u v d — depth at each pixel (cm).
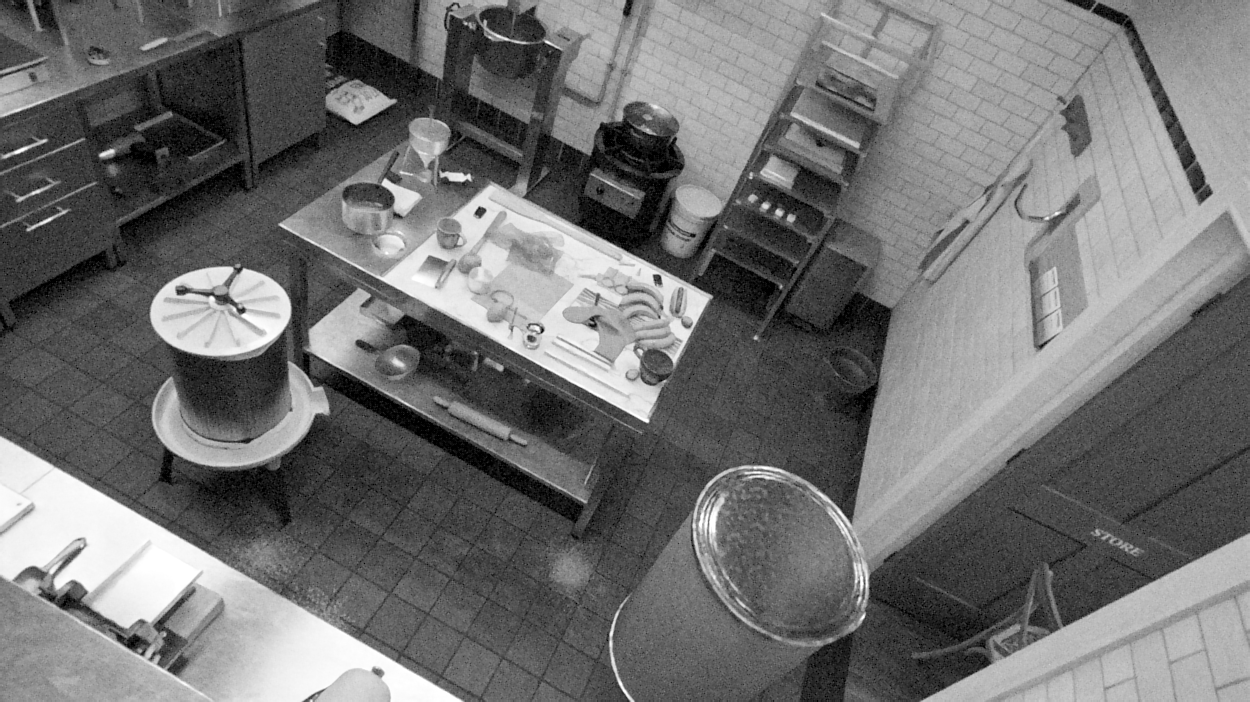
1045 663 161.6
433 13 448.0
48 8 283.8
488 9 393.4
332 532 270.4
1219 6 245.5
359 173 273.1
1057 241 269.4
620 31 403.3
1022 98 353.7
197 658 153.2
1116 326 211.4
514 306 251.3
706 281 440.2
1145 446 228.1
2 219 258.0
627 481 324.6
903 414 334.3
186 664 151.9
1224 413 212.2
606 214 409.2
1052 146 327.6
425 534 280.3
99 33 282.9
